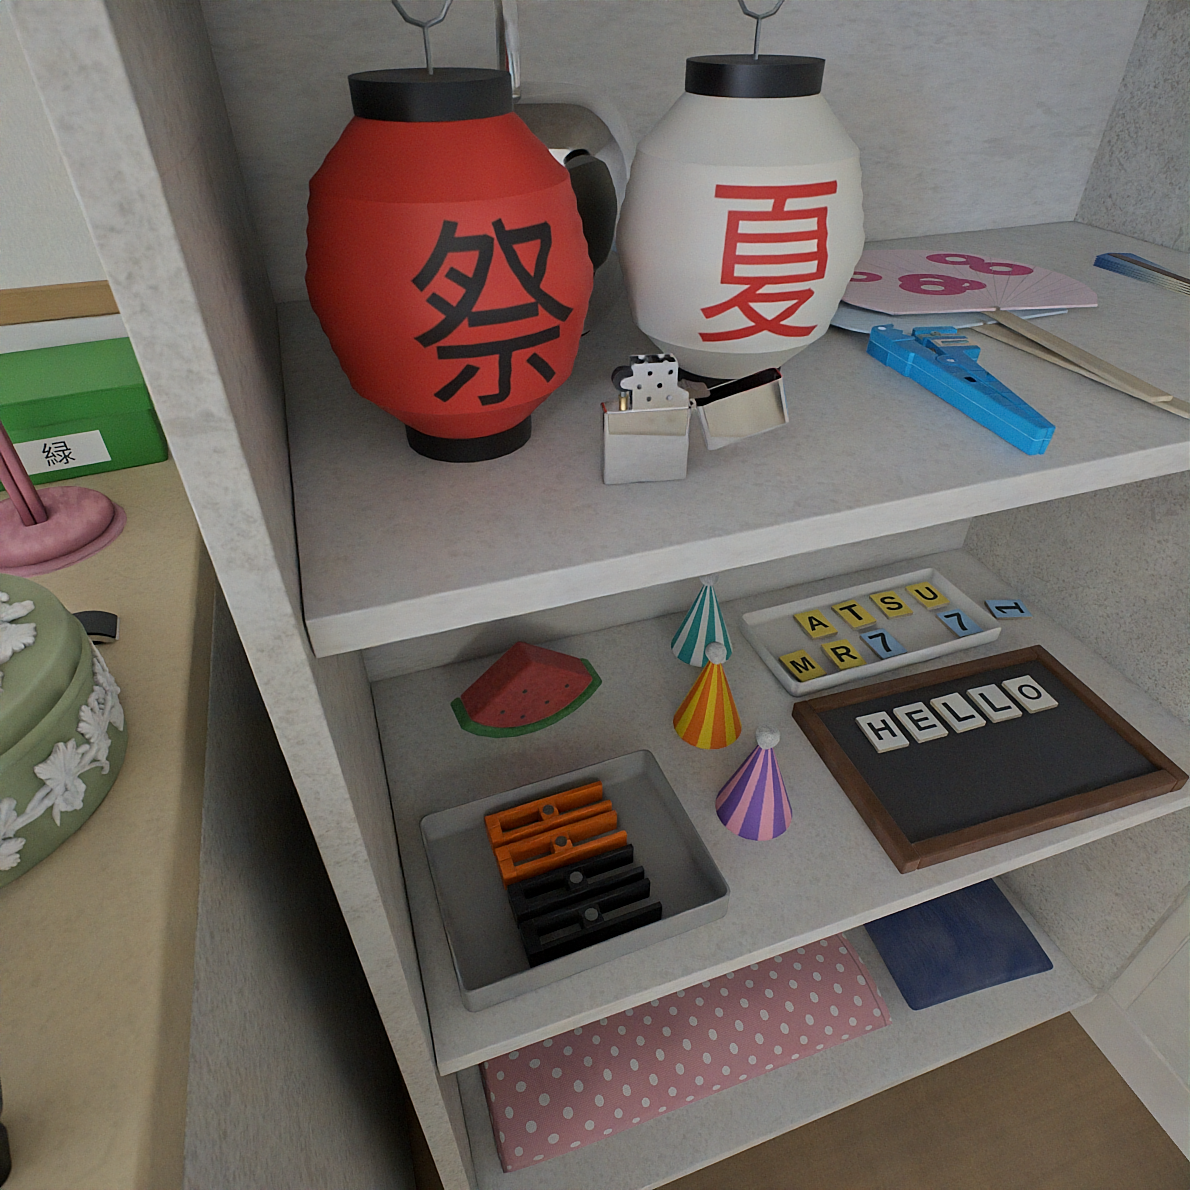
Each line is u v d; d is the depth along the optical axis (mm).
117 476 483
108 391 460
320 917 556
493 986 518
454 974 553
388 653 773
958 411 413
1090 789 663
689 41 547
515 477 359
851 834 643
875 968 933
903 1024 882
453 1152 561
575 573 307
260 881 396
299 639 266
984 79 633
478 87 286
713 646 676
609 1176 771
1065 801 646
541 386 343
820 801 669
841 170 350
